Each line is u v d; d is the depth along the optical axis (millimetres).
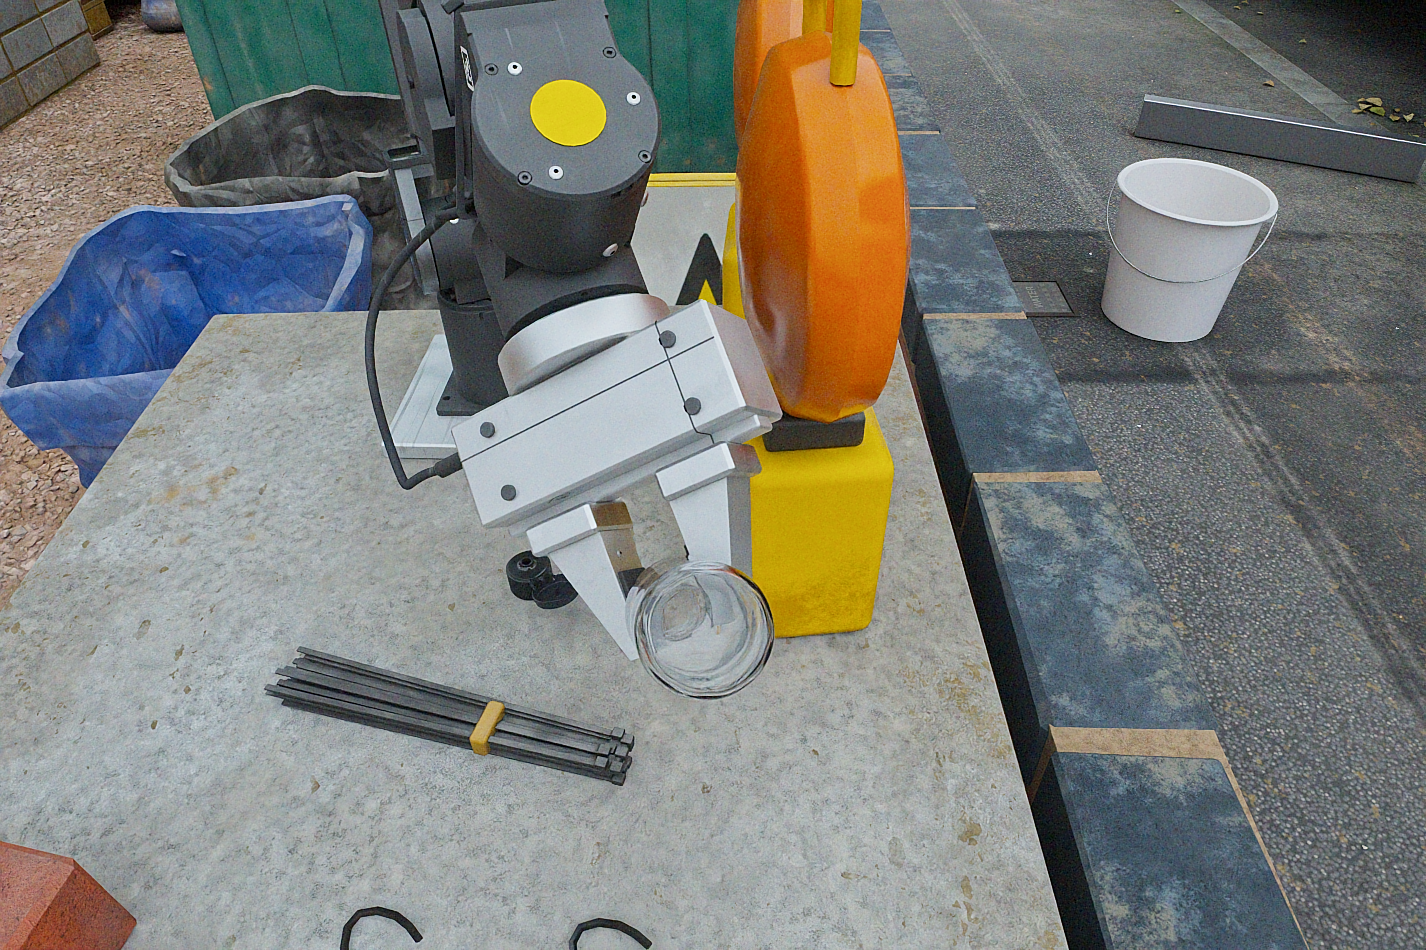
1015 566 623
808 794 467
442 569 585
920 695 511
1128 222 1695
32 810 460
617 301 336
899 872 436
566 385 343
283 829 454
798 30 504
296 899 427
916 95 1300
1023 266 1995
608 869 438
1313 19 3450
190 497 638
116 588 575
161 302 1298
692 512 335
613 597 347
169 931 415
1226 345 1763
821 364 369
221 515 624
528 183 280
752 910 423
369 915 419
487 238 350
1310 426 1574
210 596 569
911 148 1158
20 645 540
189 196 1310
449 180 1530
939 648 535
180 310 1311
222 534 610
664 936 415
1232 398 1636
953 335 836
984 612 658
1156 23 3381
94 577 582
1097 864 468
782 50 372
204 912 422
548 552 354
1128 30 3310
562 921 420
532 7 295
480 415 356
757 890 430
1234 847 473
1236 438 1552
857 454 464
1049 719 535
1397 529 1385
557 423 344
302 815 459
